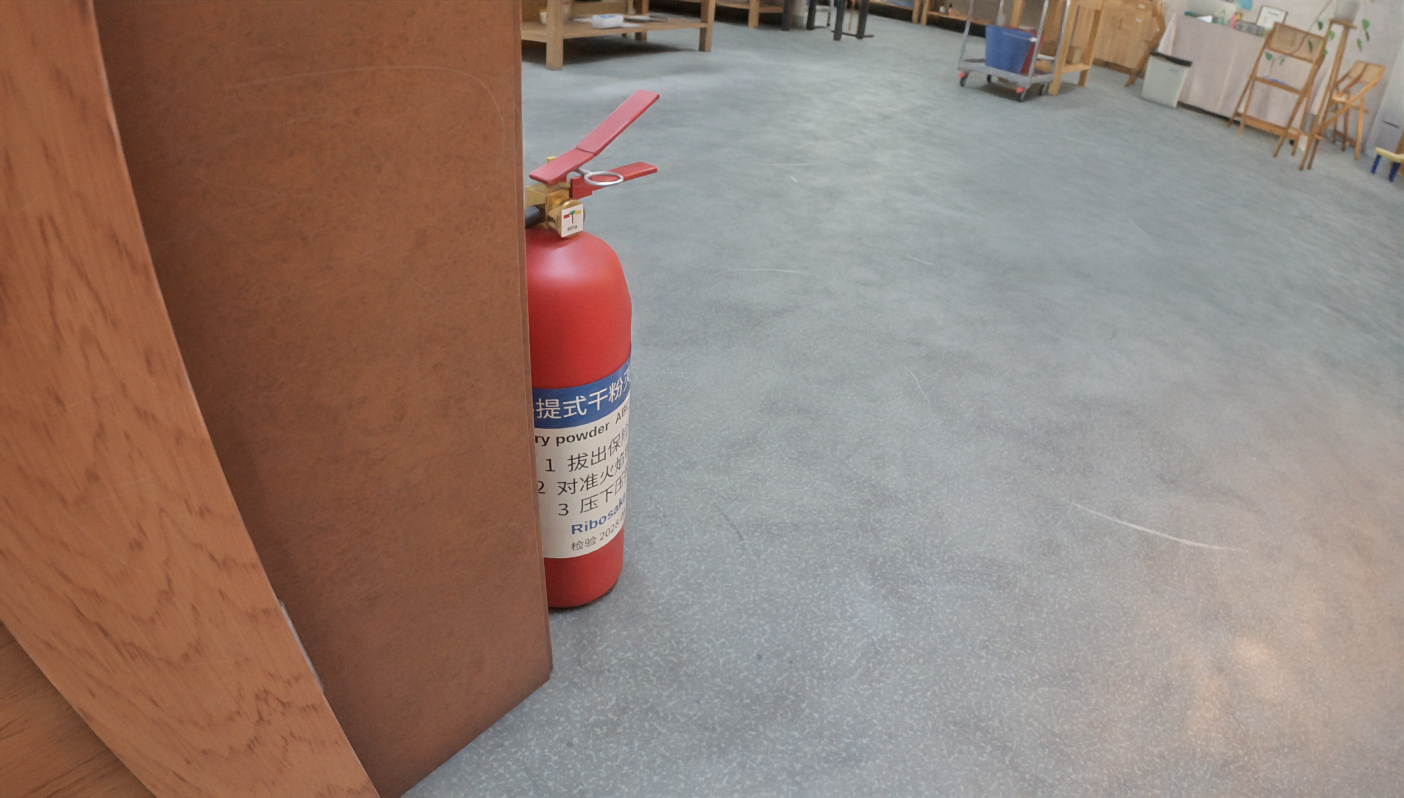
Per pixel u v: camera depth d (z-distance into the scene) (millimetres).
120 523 237
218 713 308
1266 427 1102
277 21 251
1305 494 944
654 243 1543
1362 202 3124
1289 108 4394
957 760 603
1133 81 5767
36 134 167
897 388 1130
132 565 247
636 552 812
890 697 663
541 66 3330
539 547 568
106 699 255
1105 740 612
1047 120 3337
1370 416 1162
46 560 216
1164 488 948
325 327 333
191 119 242
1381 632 701
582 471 627
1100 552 837
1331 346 1427
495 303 417
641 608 745
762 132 2434
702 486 913
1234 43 4488
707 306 1317
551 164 543
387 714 489
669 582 778
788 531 854
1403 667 650
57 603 225
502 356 440
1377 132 5094
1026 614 753
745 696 661
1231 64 4573
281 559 363
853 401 1092
